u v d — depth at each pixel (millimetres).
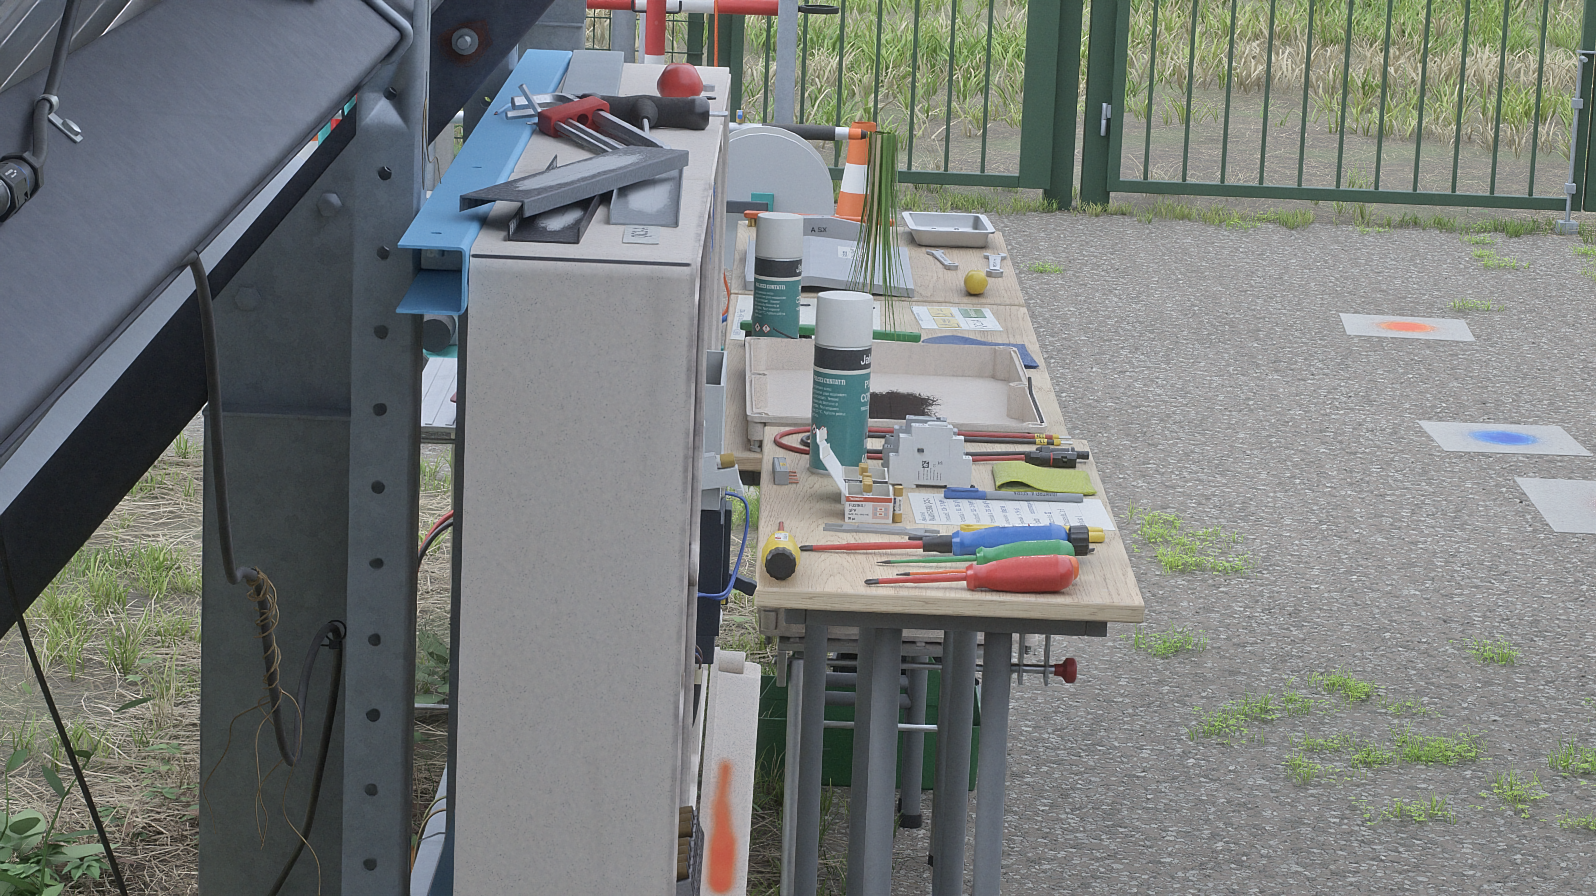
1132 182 12495
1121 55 12412
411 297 2374
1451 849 5959
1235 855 5883
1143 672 6913
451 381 6647
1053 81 12430
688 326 2352
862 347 4327
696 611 2754
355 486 2496
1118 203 12760
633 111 2930
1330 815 6107
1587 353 10330
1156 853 5876
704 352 2716
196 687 6496
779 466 4315
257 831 3023
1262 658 7045
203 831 3023
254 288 2955
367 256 2466
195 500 7831
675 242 2408
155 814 5787
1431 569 7793
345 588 2983
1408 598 7543
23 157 1396
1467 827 6075
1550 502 8453
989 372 5222
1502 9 19781
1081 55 16410
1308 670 6975
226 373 2975
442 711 6396
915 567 3936
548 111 2890
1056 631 3896
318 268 2958
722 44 12453
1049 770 6285
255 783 3015
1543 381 9897
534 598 2387
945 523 4134
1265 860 5865
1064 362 9876
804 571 3899
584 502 2375
